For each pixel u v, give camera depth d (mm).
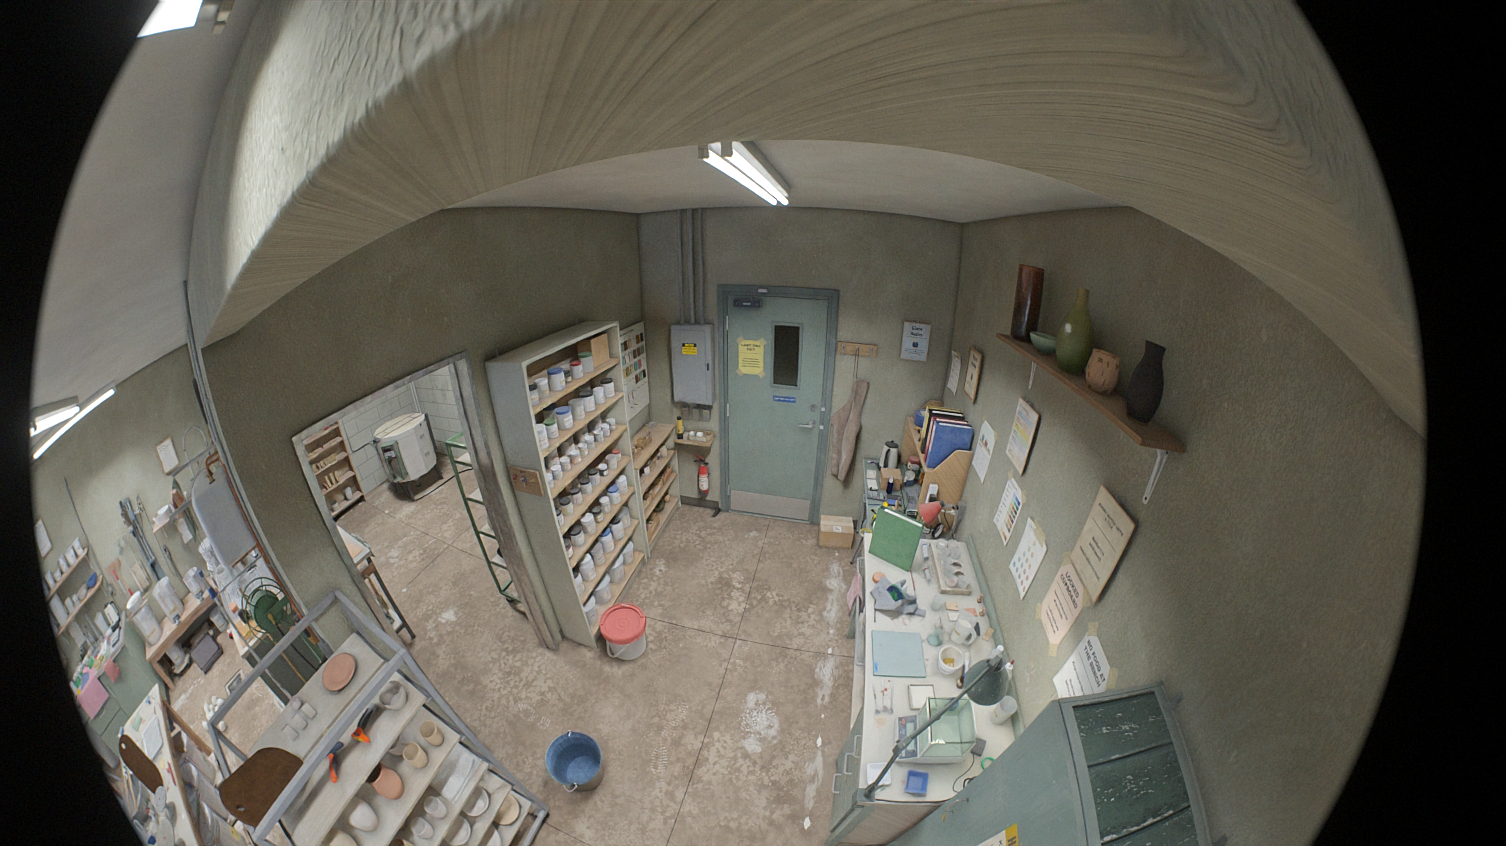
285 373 763
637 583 3136
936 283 2680
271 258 138
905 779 1018
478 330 1688
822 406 3330
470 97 75
